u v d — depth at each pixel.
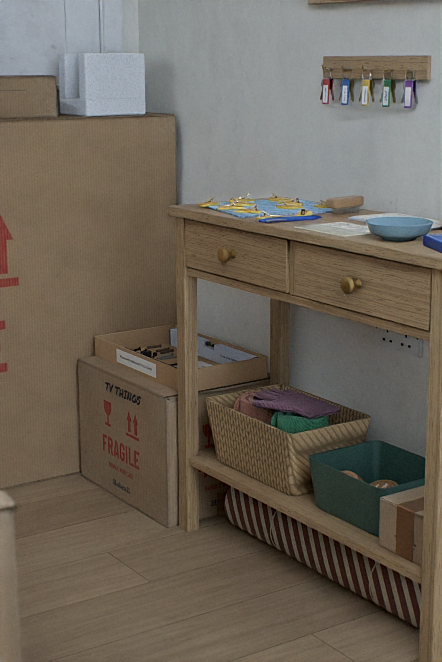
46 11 3.207
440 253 2.028
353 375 2.755
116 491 3.068
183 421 2.785
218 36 3.035
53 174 3.041
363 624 2.379
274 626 2.372
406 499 2.258
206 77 3.105
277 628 2.364
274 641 2.311
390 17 2.500
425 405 2.563
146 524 2.892
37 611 2.441
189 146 3.216
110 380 3.016
